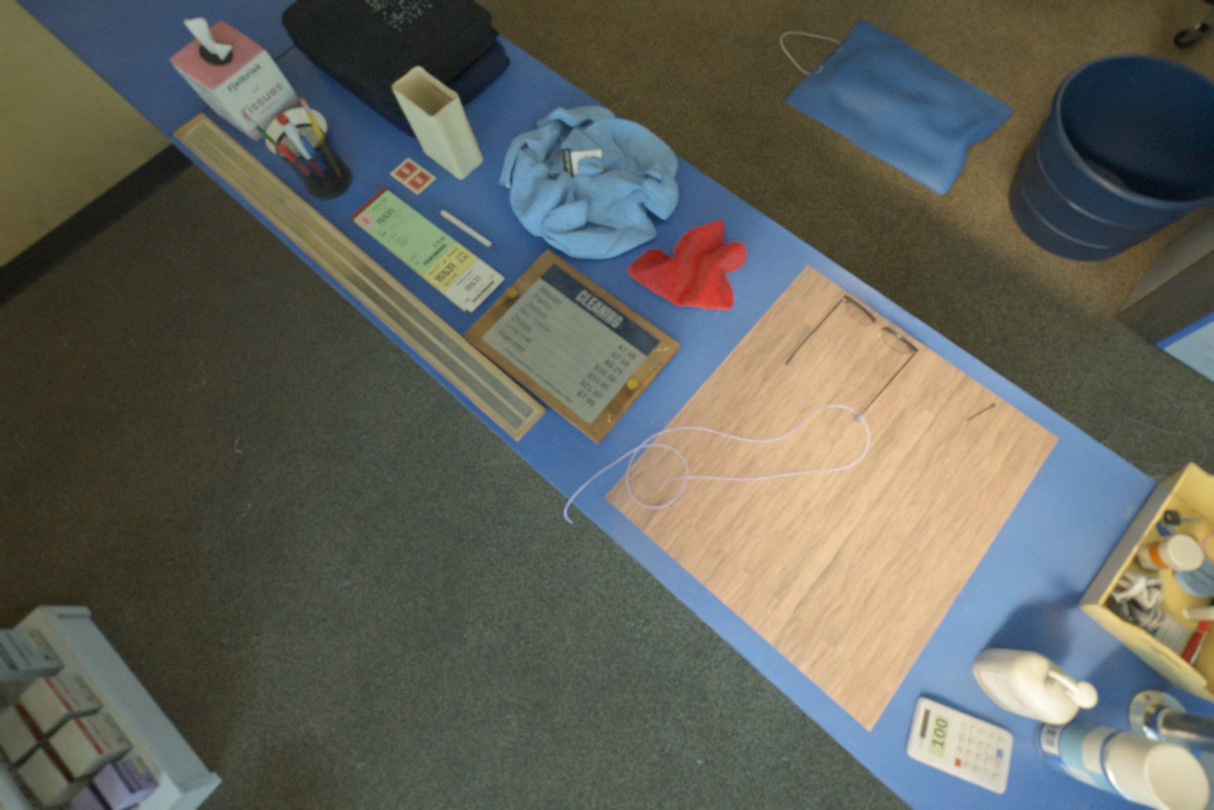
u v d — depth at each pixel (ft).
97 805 4.516
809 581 2.859
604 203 3.455
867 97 7.501
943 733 2.592
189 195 7.316
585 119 3.653
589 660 5.514
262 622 5.651
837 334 3.295
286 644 5.584
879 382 3.198
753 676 5.456
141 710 5.233
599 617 5.639
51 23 4.160
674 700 5.396
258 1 4.214
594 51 8.052
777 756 5.240
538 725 5.338
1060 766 2.489
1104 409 6.286
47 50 5.843
